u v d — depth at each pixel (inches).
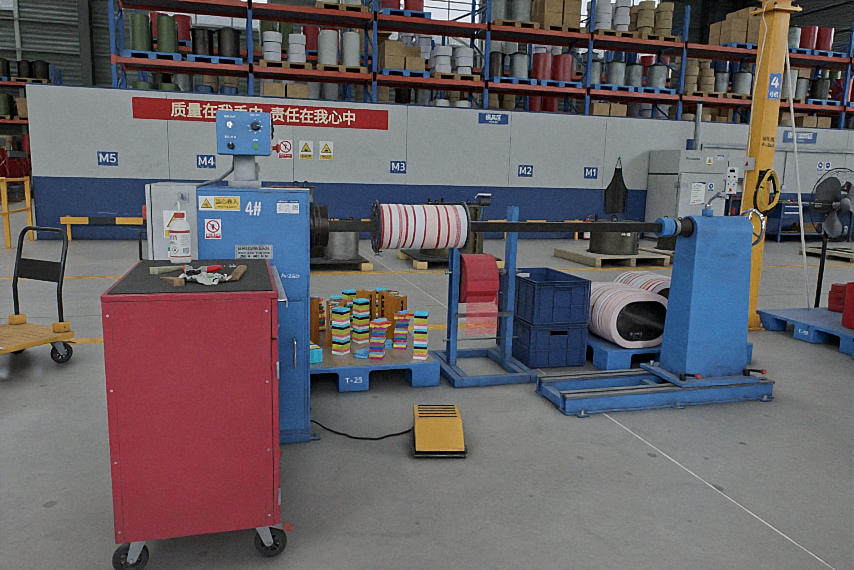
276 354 74.04
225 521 75.63
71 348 156.87
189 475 73.58
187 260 91.11
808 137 552.20
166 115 414.26
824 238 225.21
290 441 113.30
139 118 410.33
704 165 485.14
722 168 489.87
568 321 161.92
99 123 404.84
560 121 488.41
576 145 495.27
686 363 139.54
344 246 313.31
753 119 203.55
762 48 198.20
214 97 420.32
